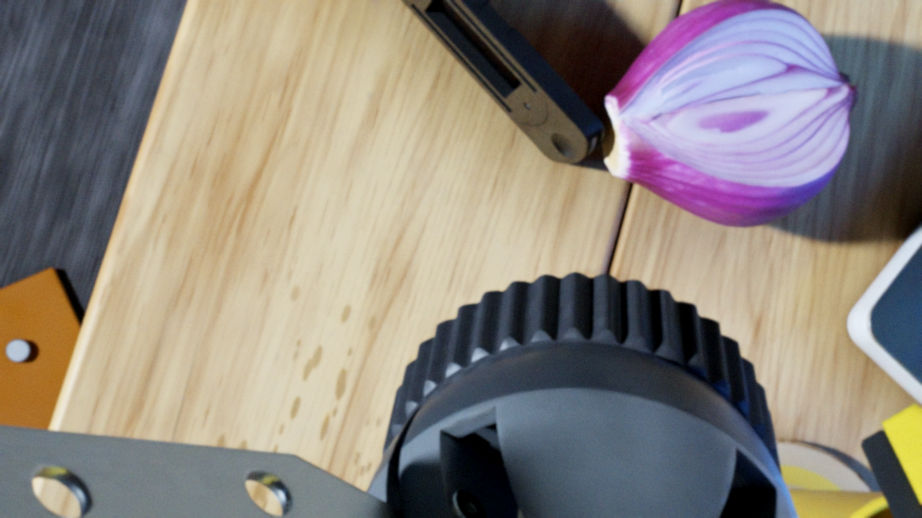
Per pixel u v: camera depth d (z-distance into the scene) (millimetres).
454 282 465
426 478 108
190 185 450
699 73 437
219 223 451
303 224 457
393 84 467
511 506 110
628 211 481
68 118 1166
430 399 119
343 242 459
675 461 105
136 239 445
